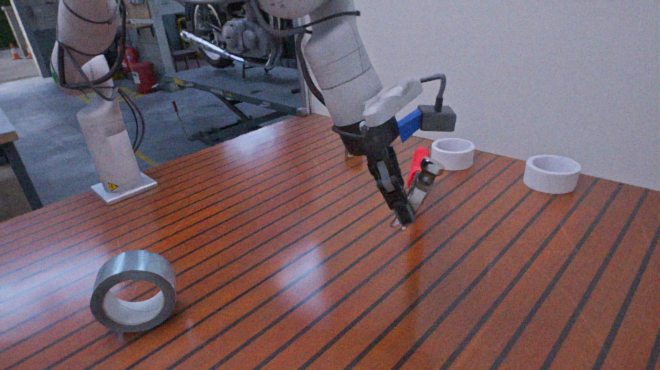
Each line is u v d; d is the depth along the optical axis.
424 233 0.728
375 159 0.490
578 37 0.789
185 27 9.349
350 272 0.649
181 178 1.042
